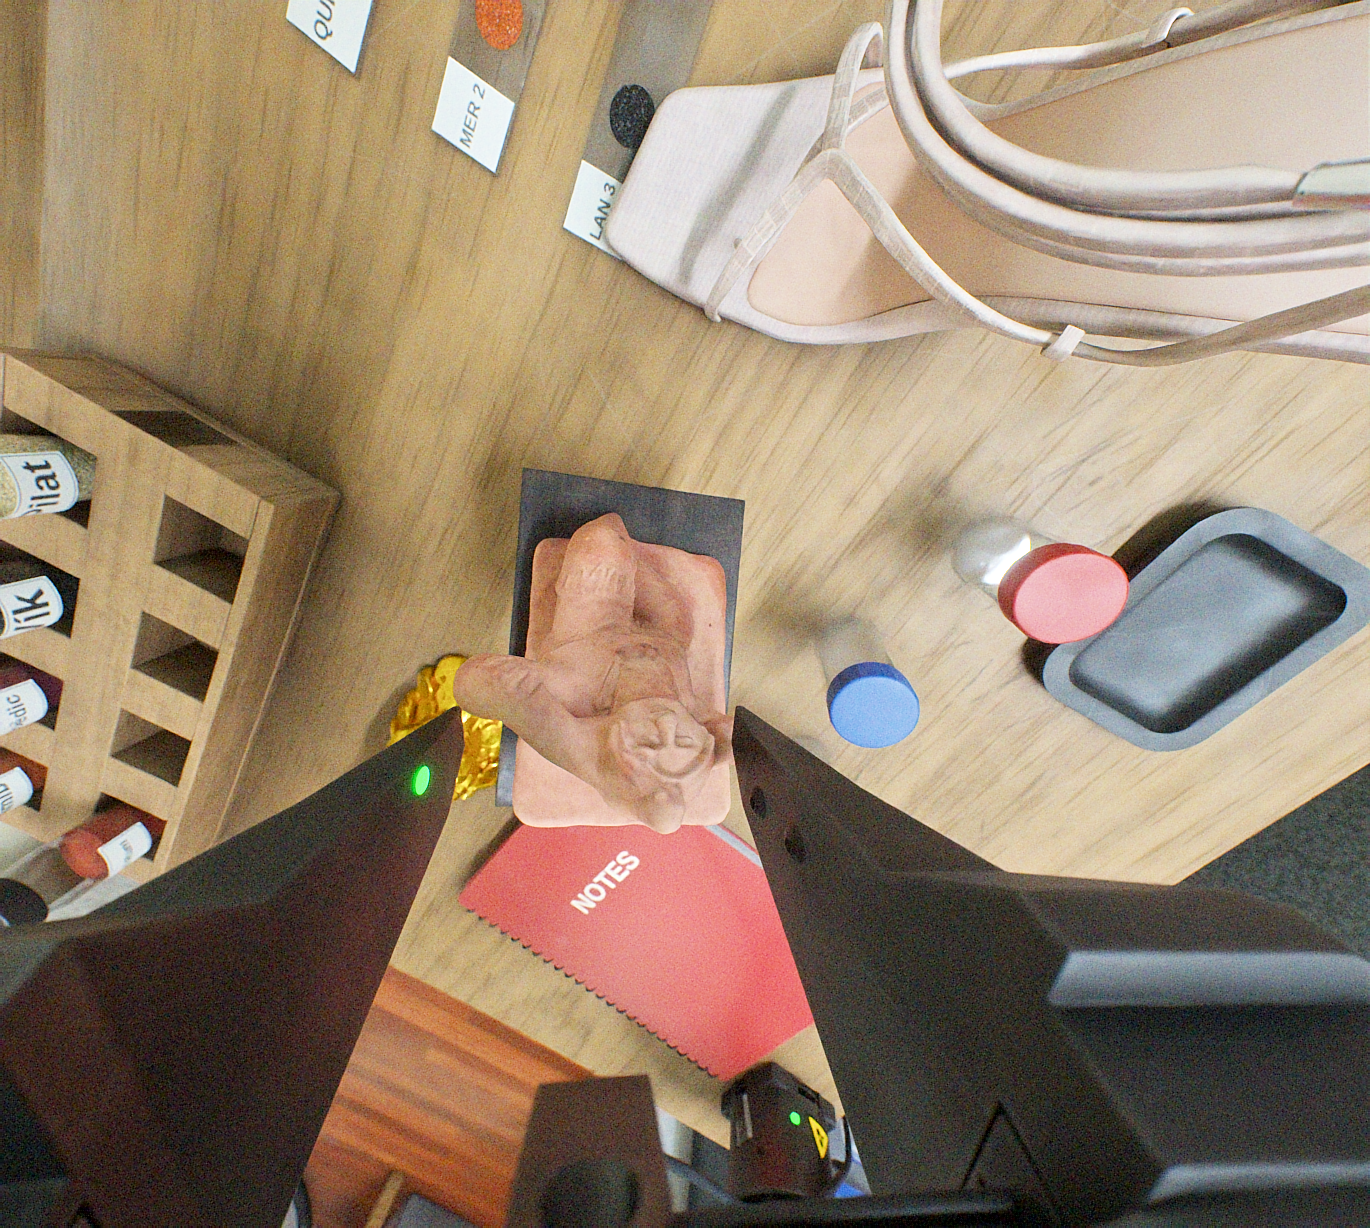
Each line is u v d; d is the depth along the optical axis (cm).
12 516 22.8
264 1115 6.9
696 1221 5.2
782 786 10.0
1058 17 18.2
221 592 25.8
